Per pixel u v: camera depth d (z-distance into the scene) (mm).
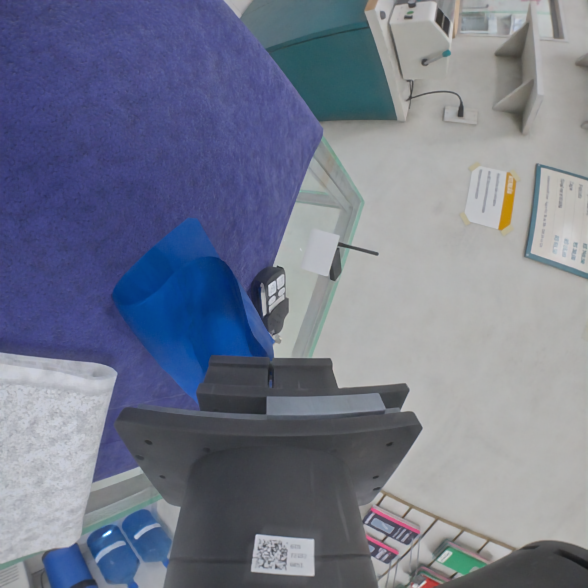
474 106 596
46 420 91
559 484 366
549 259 474
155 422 59
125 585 803
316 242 304
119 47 75
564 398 415
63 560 649
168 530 1253
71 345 111
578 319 422
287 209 246
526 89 418
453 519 503
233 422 64
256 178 196
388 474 80
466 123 611
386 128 766
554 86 434
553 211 467
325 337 814
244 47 128
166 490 76
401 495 605
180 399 202
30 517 78
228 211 185
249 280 234
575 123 412
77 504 105
